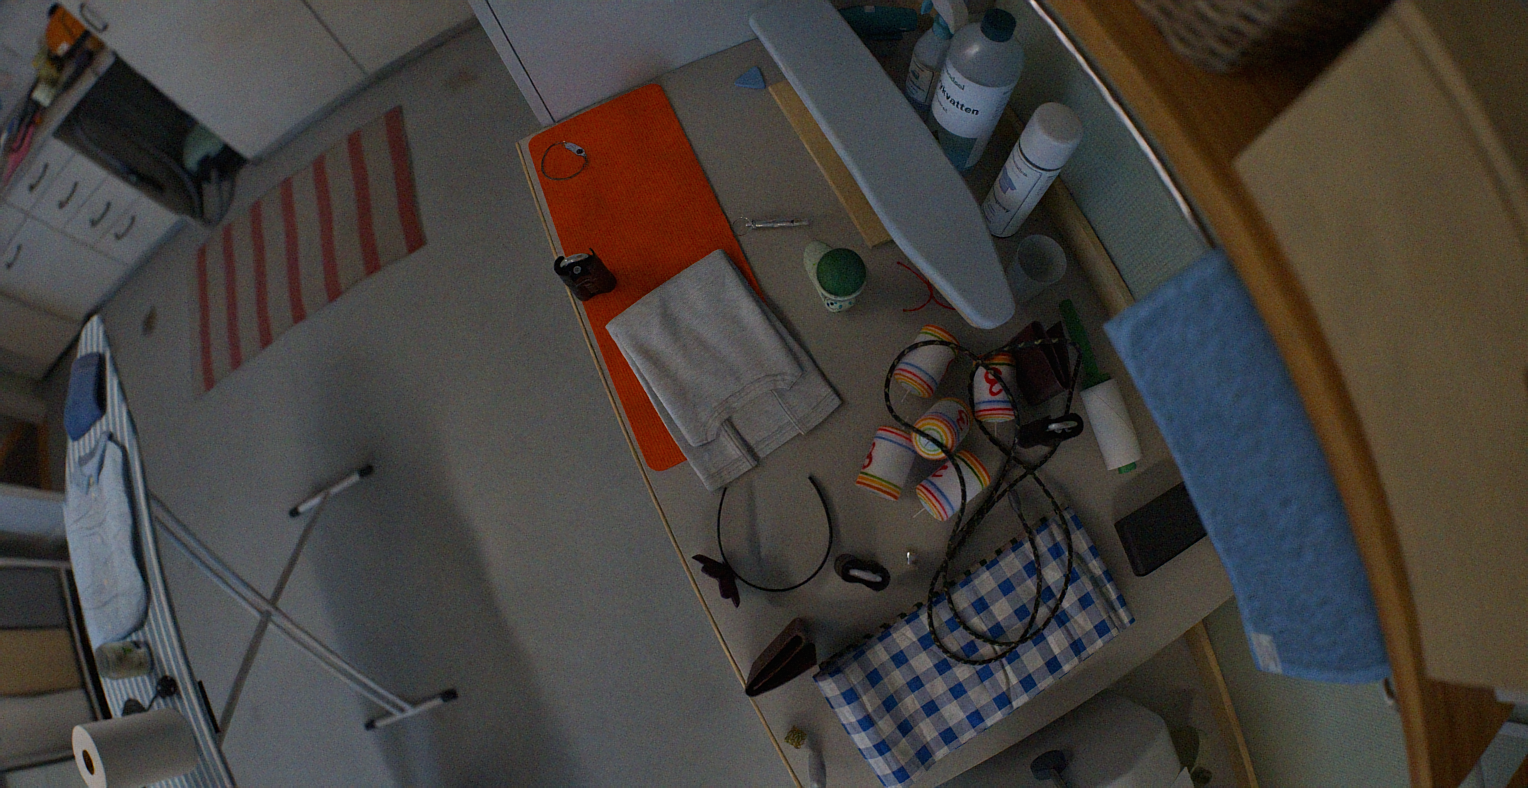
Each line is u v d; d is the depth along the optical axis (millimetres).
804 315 764
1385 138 168
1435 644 201
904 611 683
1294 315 245
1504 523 154
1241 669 764
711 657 1527
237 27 1242
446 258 1735
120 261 1575
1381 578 228
